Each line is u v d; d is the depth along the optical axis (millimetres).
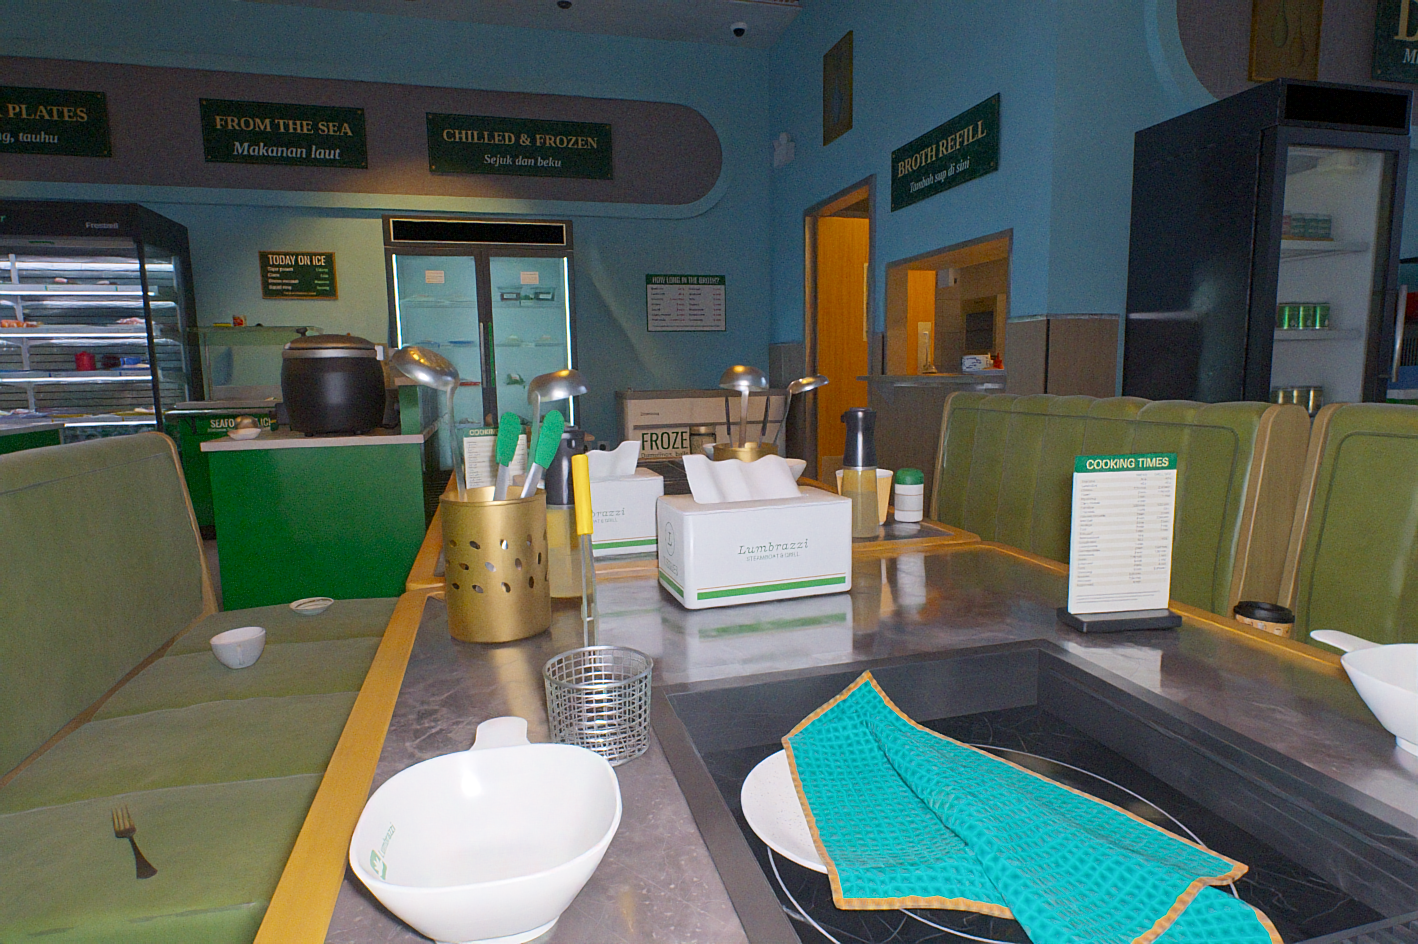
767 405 1107
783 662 670
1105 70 3121
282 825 1004
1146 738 576
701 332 6205
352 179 5427
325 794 471
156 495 1739
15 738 1166
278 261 5363
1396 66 3462
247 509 2289
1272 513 1476
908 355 5792
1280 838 478
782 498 880
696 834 424
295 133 5281
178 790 1093
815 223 5480
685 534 810
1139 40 3144
